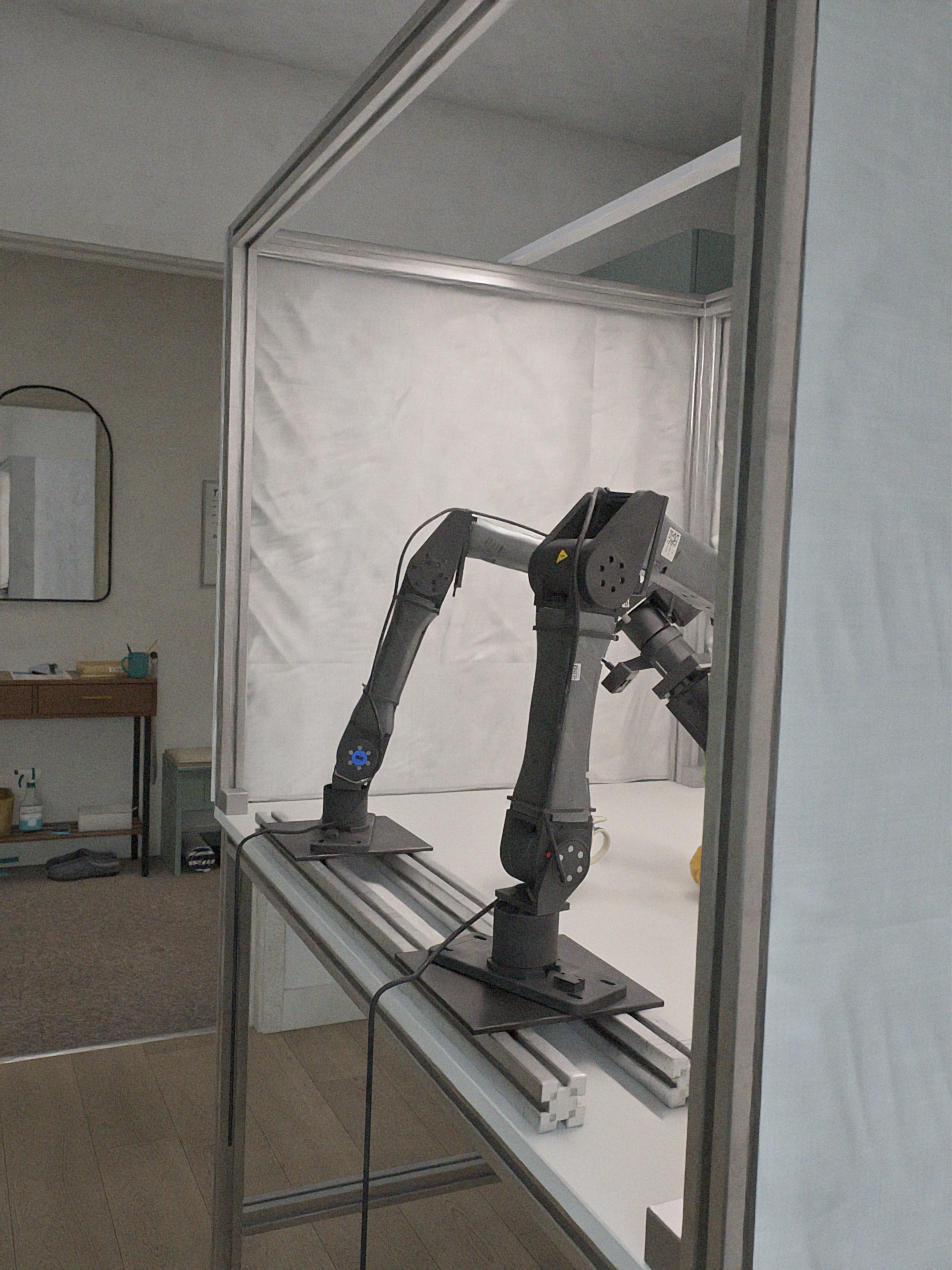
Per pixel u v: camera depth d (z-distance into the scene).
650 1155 0.842
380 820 1.648
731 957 0.631
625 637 2.213
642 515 1.042
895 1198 0.668
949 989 0.673
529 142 3.290
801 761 0.598
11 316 4.500
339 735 2.006
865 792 0.624
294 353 1.914
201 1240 2.214
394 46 1.132
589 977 1.037
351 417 1.966
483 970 1.046
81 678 4.426
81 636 4.708
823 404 0.587
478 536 1.512
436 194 3.183
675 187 1.559
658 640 1.529
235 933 1.500
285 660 1.950
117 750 4.807
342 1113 2.728
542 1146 0.848
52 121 2.754
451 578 1.500
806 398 0.584
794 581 0.590
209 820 4.998
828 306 0.584
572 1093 0.873
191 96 2.885
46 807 4.706
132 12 2.719
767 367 0.606
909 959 0.656
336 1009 3.239
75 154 2.782
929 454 0.628
